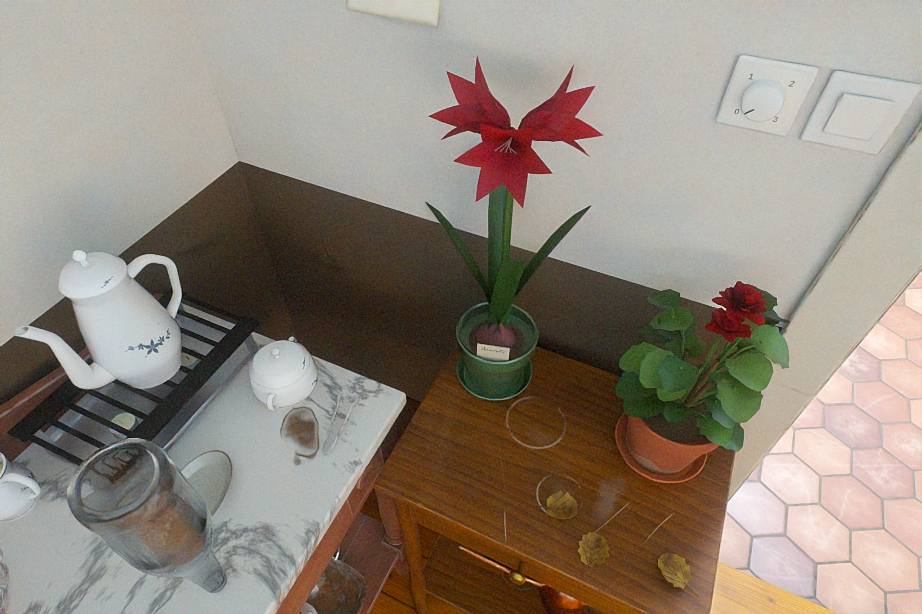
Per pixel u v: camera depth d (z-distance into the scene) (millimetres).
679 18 669
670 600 826
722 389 724
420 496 924
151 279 1079
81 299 759
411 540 1119
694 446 831
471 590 1354
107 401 884
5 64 760
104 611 762
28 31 771
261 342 1053
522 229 984
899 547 1635
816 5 609
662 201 835
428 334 1322
